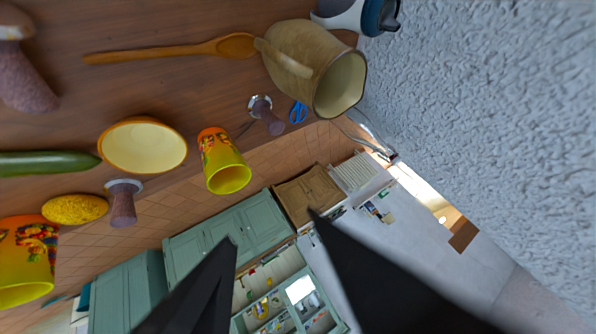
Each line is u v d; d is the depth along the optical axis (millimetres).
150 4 171
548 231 228
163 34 194
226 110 316
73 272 1571
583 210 191
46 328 1993
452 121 281
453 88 258
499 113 224
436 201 6089
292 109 403
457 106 264
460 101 258
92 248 1495
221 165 257
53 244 249
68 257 1411
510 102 209
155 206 1575
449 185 336
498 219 281
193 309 50
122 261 1884
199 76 249
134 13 169
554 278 243
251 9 224
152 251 2032
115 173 279
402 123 369
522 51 182
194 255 1933
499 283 2128
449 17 223
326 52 177
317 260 2339
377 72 364
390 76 342
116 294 1677
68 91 181
